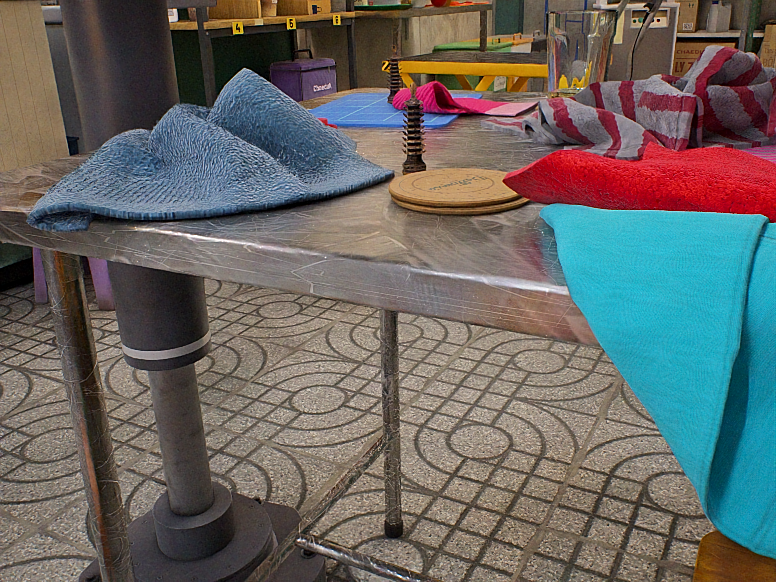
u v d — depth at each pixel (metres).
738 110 0.583
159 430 1.043
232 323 2.147
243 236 0.419
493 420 1.620
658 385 0.304
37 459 1.534
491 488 1.399
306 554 1.176
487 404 1.684
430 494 1.388
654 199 0.359
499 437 1.558
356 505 1.365
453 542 1.265
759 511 0.306
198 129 0.506
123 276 0.924
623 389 1.728
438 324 2.097
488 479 1.425
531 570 1.199
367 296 0.385
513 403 1.684
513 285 0.345
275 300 2.300
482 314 0.357
